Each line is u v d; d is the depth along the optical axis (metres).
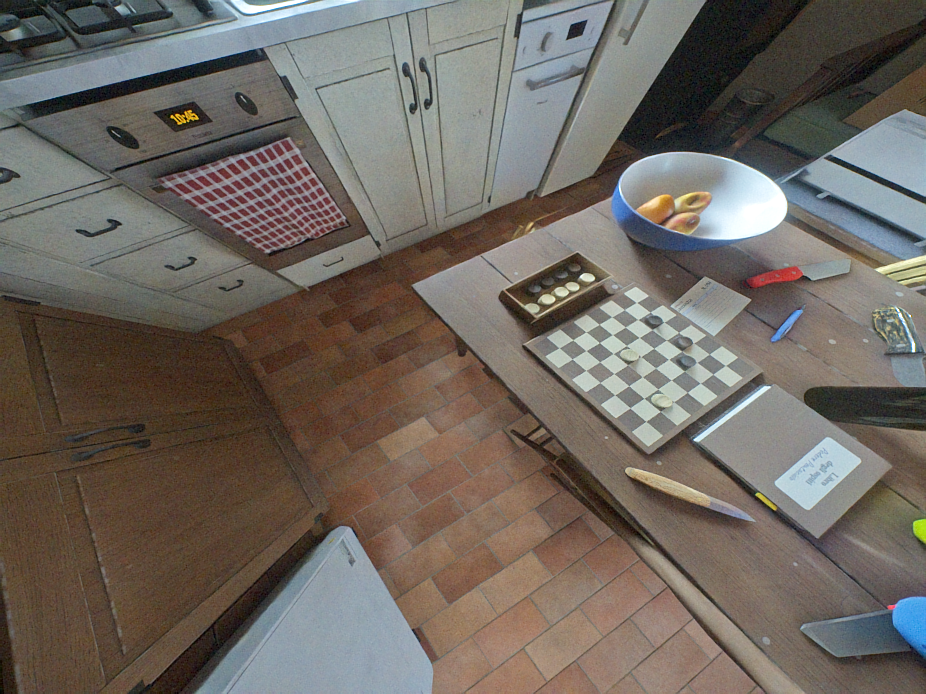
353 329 1.181
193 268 0.840
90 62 0.401
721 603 0.251
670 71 1.354
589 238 0.427
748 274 0.396
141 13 0.442
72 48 0.404
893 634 0.235
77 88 0.416
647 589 0.820
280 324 1.194
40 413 0.455
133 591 0.397
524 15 0.633
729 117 1.482
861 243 0.794
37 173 0.495
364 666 0.569
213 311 1.053
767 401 0.309
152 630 0.385
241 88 0.506
